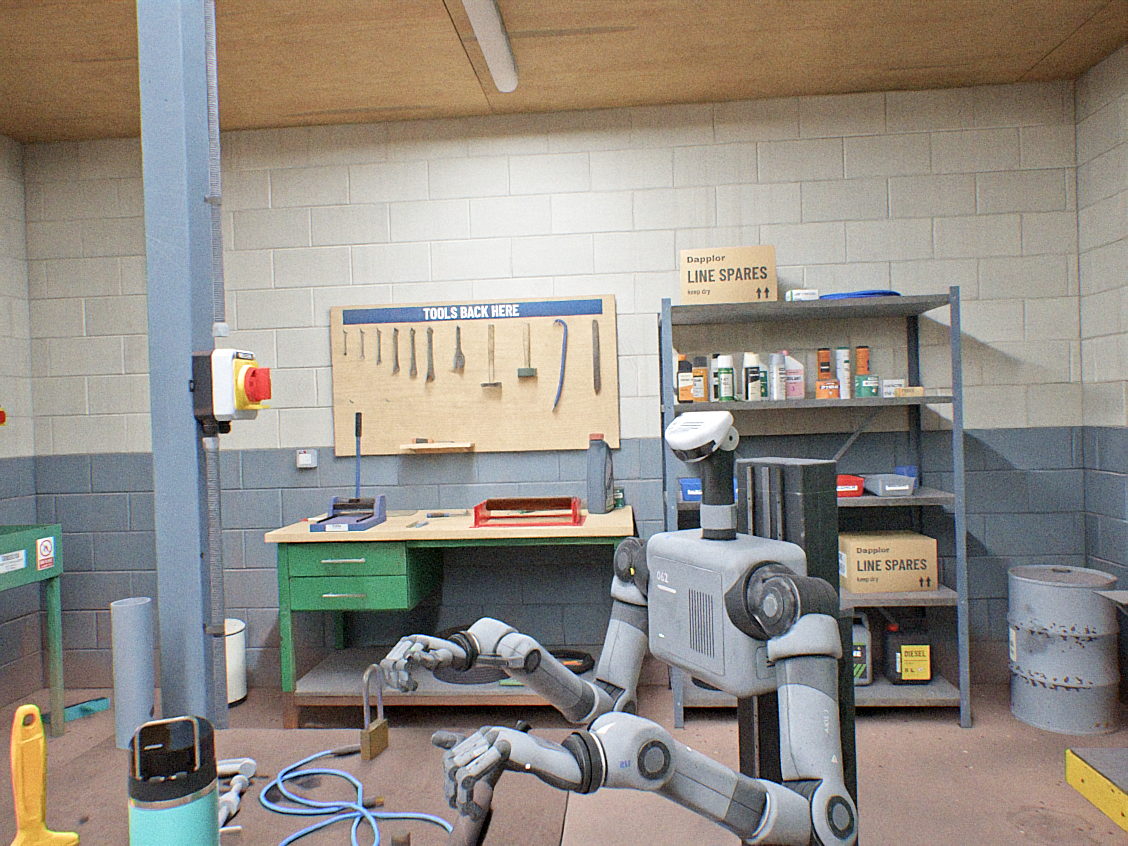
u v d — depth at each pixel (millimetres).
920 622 3705
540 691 1378
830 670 1147
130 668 1206
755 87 3612
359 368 3878
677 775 970
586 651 3707
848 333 3732
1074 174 3642
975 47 3273
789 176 3740
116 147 3993
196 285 1373
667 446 3291
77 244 4014
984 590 3695
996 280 3674
